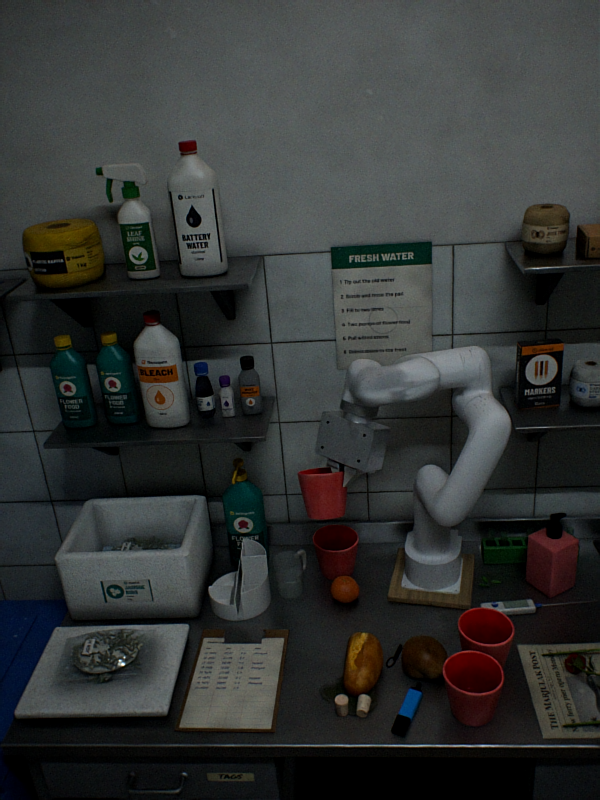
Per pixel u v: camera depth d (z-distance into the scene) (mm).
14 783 1525
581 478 1808
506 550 1780
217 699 1484
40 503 1942
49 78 1503
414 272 1617
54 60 1488
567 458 1787
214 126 1521
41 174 1585
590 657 1425
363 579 1785
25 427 1848
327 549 1837
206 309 1686
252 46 1454
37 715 1456
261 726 1417
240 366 1740
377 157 1526
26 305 1710
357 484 1855
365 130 1506
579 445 1770
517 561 1793
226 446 1834
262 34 1444
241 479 1769
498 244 1582
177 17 1441
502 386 1719
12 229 1640
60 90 1511
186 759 1433
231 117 1512
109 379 1640
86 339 1737
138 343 1579
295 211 1583
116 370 1629
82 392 1649
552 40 1416
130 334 1724
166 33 1454
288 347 1712
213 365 1744
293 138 1521
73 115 1530
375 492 1862
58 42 1473
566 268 1393
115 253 1648
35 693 1497
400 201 1561
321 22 1428
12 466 1899
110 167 1439
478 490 1517
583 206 1541
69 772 1471
